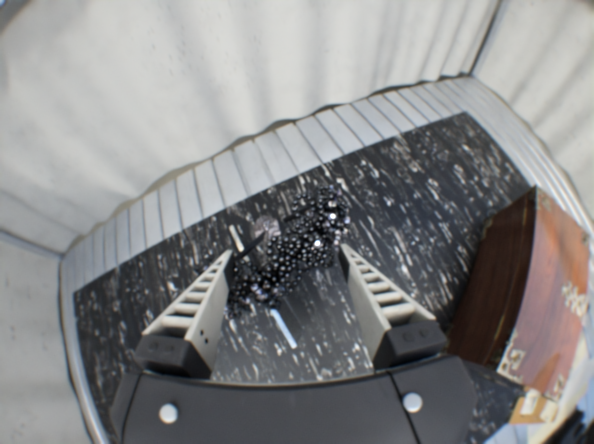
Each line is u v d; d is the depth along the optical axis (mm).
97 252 438
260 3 255
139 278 398
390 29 374
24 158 200
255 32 303
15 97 121
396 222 395
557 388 103
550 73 298
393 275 358
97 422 244
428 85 563
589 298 236
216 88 379
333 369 305
